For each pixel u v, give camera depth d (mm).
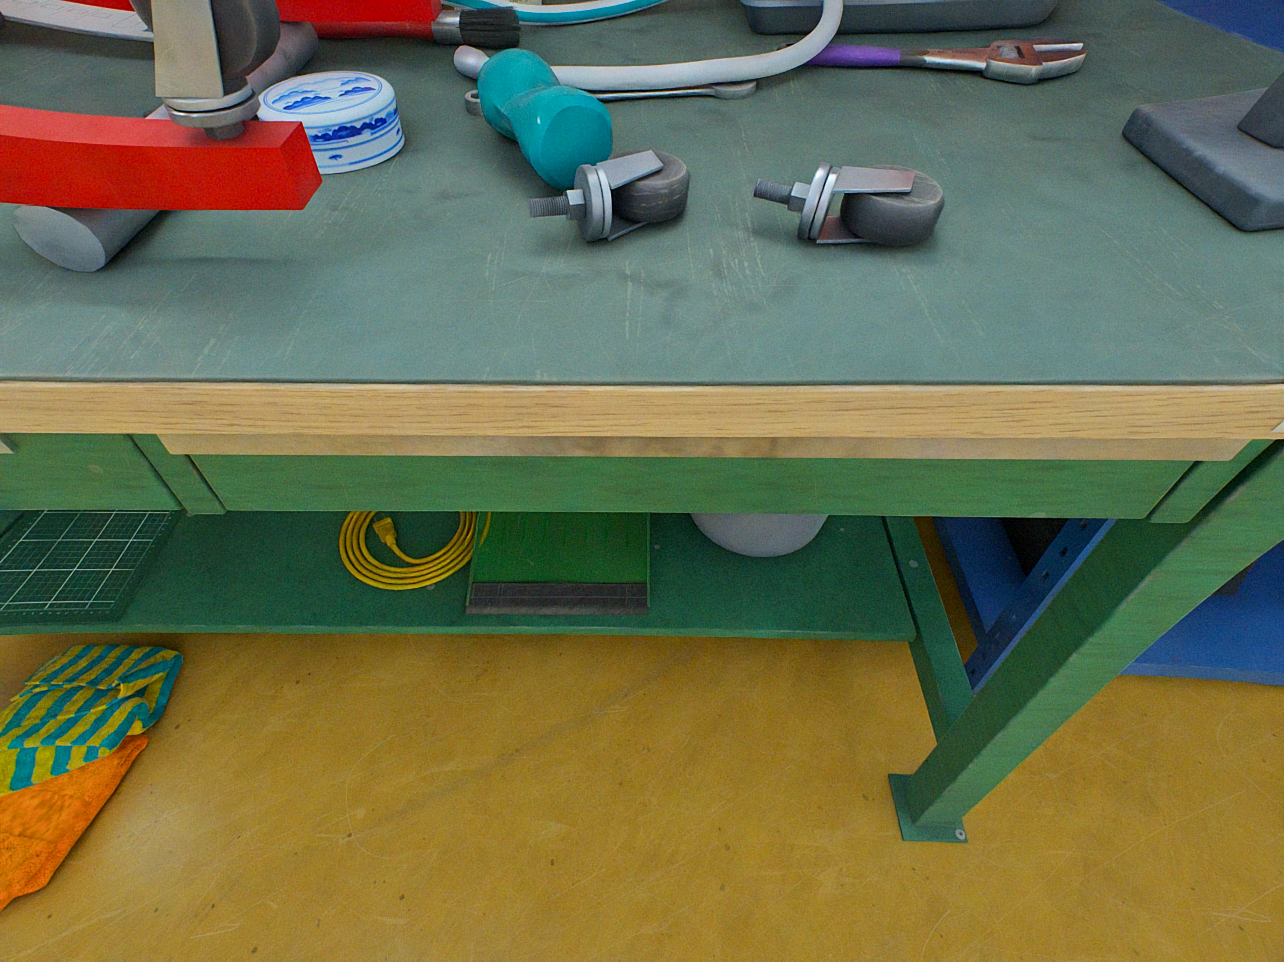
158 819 930
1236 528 440
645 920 840
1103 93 505
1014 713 653
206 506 450
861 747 975
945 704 821
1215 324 319
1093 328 319
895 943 822
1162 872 878
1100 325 320
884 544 978
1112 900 856
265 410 316
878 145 457
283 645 1097
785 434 319
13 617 923
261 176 325
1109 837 898
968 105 499
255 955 829
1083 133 462
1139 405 302
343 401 311
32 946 860
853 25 603
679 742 982
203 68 292
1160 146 422
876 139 463
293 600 932
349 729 1004
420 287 352
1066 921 840
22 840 897
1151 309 328
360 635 1106
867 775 949
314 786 952
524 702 1025
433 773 960
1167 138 418
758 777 949
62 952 852
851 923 835
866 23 602
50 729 956
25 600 940
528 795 938
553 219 399
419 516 1026
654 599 921
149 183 329
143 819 931
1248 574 1044
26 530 1020
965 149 450
